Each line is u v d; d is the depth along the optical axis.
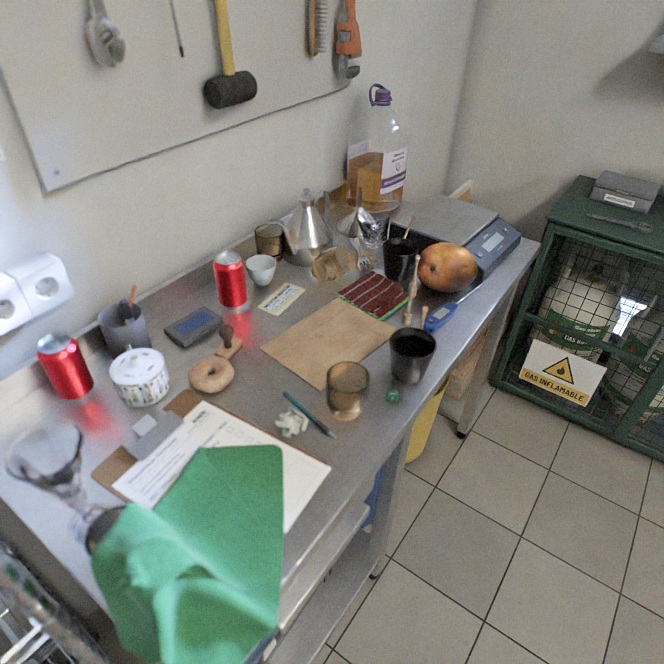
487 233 1.265
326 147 1.368
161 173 0.947
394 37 1.424
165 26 0.810
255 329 1.034
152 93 0.842
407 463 1.834
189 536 0.666
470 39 1.860
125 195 0.901
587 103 1.751
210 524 0.688
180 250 1.071
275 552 0.659
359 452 0.797
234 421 0.837
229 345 0.955
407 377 0.900
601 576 1.515
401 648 1.353
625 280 1.748
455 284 1.092
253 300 1.114
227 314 1.072
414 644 1.361
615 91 1.680
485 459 1.854
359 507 0.824
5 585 0.462
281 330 1.033
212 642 0.567
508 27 1.770
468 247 1.202
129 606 0.539
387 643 1.362
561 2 1.634
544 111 1.852
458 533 1.622
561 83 1.767
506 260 1.274
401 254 1.203
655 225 1.568
